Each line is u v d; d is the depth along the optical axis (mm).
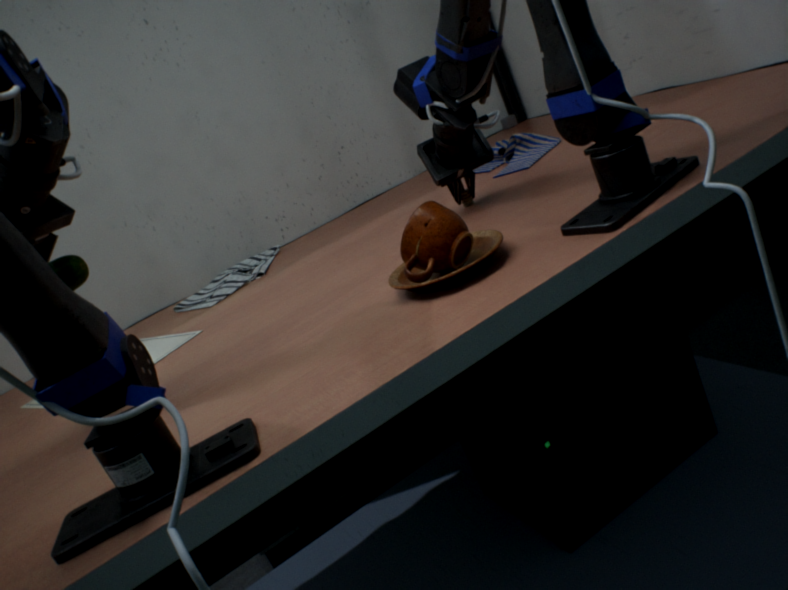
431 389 641
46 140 661
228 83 1443
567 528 1204
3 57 626
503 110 1737
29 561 594
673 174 786
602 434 1213
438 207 792
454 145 988
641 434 1253
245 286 1294
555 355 1321
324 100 1544
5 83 619
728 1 1135
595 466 1215
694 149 878
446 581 1284
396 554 1416
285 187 1521
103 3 1338
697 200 757
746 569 1041
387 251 1073
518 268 749
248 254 1519
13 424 1069
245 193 1492
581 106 747
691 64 1252
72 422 938
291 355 804
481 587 1233
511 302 668
